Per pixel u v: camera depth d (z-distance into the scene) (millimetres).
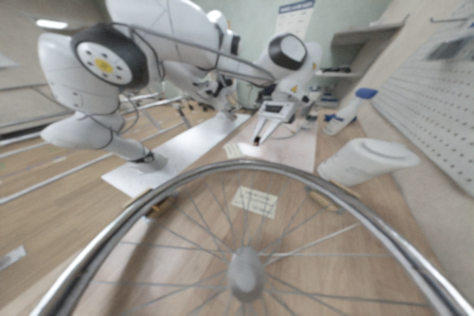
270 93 2346
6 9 1919
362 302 177
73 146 306
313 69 296
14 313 180
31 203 1125
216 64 273
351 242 236
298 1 1463
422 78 413
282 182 360
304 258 219
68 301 150
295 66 276
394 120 443
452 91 308
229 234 254
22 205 1111
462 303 121
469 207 214
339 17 1435
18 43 2095
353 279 196
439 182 265
